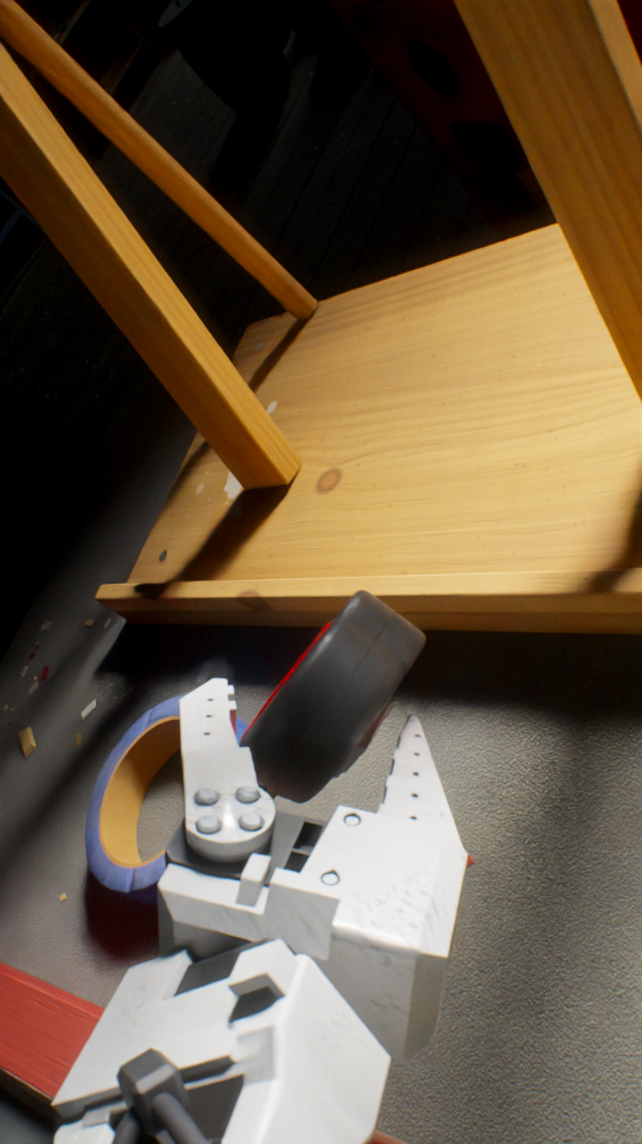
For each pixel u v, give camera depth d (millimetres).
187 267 3361
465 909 354
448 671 420
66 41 5363
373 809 407
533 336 472
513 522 415
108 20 5436
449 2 1152
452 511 445
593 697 365
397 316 564
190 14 3468
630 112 294
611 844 330
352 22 1352
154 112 4786
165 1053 178
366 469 506
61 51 505
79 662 636
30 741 619
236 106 3756
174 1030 183
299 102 3488
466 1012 333
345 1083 170
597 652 374
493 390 471
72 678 631
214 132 3965
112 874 460
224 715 278
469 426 468
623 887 319
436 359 516
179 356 500
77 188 450
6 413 2529
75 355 3654
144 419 770
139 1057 169
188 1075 171
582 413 422
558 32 286
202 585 522
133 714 563
